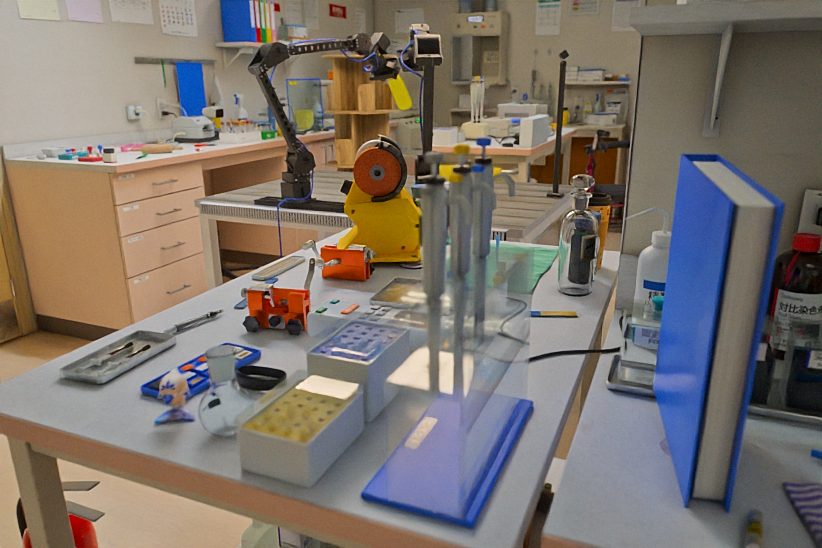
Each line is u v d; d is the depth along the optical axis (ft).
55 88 10.133
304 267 4.643
